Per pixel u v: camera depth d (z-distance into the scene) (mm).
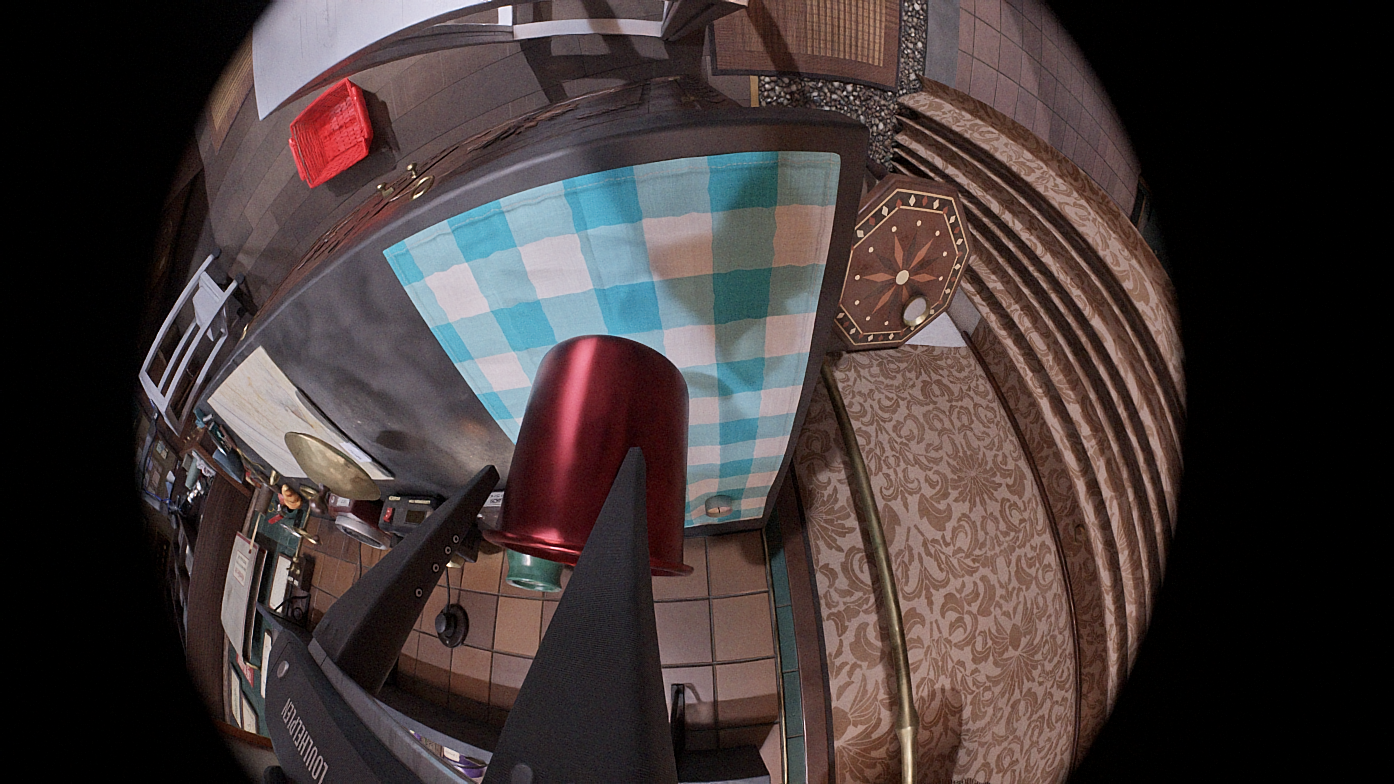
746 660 441
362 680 53
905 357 725
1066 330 331
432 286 186
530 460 113
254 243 719
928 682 351
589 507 102
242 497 748
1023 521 433
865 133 124
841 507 568
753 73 678
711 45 627
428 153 769
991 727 243
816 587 500
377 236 152
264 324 175
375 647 61
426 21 106
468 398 276
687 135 135
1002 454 529
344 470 225
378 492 269
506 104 714
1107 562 171
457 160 439
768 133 132
